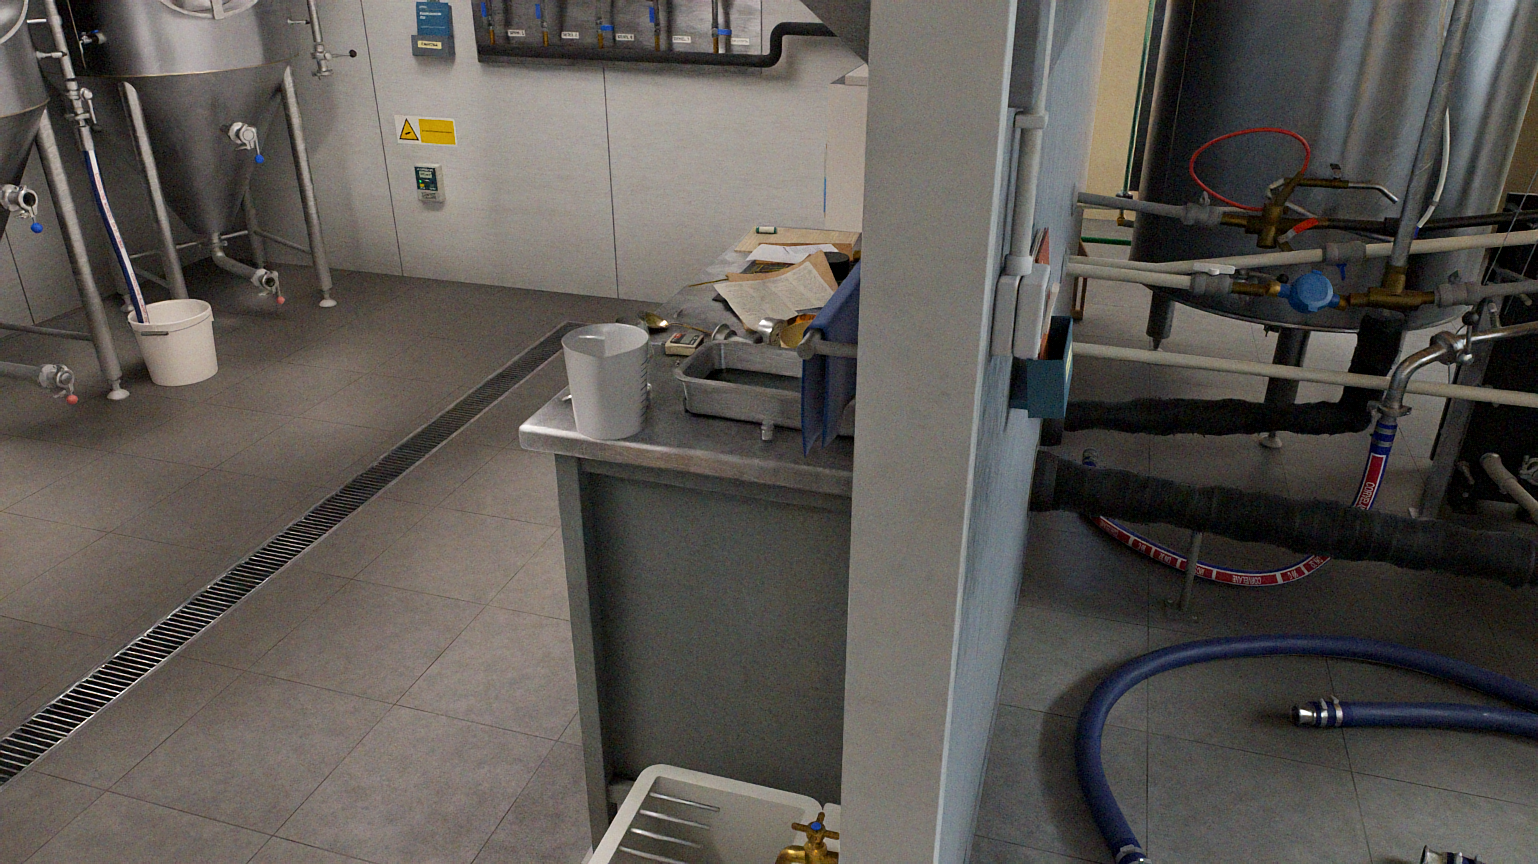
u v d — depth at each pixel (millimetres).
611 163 4655
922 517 1044
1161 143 3565
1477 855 2005
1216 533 2617
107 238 4634
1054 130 1678
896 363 985
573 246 4877
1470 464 3198
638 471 1682
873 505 1054
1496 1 2943
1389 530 2498
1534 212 2613
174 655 2631
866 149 912
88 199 4803
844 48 4172
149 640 2687
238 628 2726
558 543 3078
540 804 2200
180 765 2300
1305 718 2378
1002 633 2260
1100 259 2893
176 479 3415
